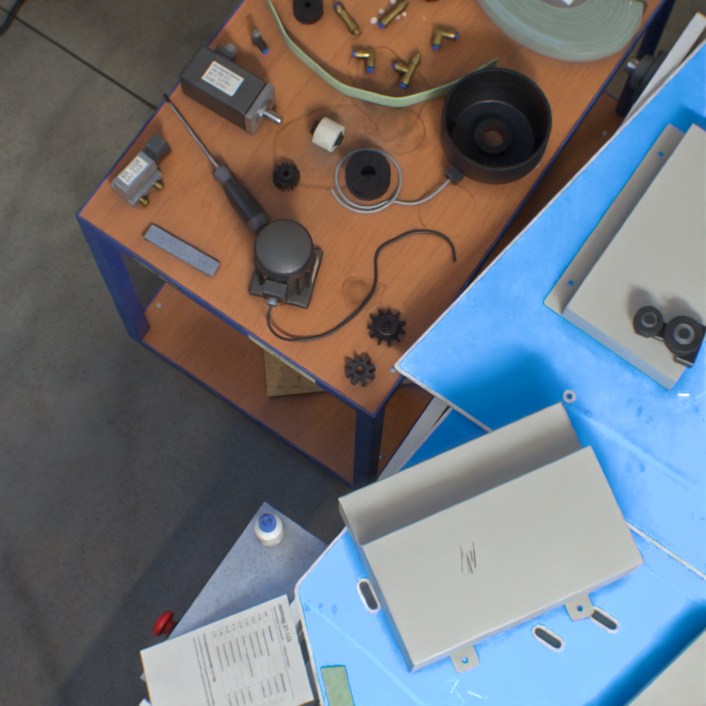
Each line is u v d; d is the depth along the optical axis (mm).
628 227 2189
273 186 2312
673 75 2294
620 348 2162
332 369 2247
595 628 2106
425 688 2086
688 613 2112
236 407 2848
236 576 2176
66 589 2966
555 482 1997
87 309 3097
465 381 2181
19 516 2998
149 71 3218
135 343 3081
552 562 1974
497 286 2214
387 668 2092
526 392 2178
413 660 1948
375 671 2091
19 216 3142
